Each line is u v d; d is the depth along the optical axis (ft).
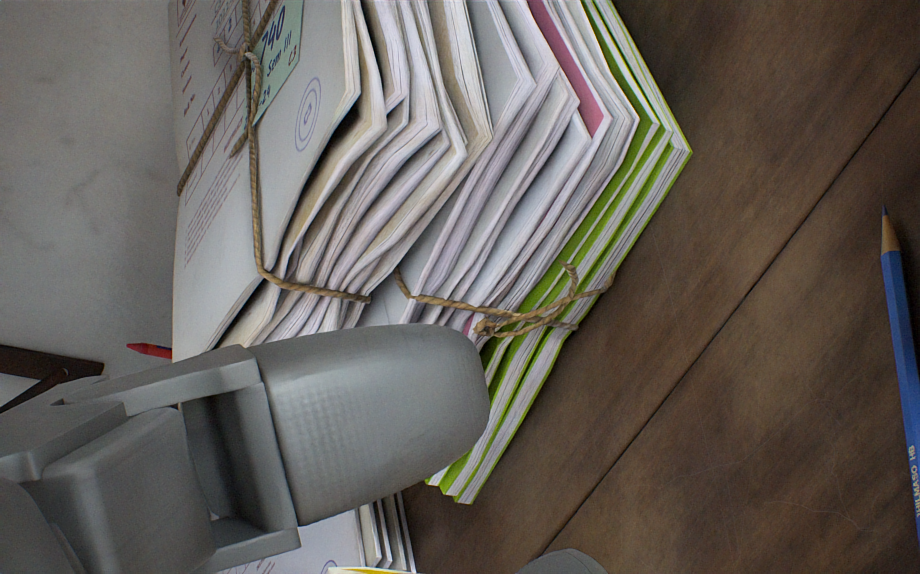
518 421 2.412
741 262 1.976
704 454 1.972
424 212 2.062
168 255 3.657
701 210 2.081
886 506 1.644
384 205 2.072
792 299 1.866
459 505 2.564
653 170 2.146
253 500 0.686
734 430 1.924
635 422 2.133
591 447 2.225
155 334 3.841
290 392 0.671
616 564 2.108
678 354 2.069
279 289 2.194
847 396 1.739
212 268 2.369
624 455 2.142
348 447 0.679
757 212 1.963
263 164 2.270
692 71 2.161
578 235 2.218
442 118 2.023
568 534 2.236
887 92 1.767
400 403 0.688
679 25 2.213
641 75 2.192
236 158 2.388
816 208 1.854
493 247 2.204
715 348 1.994
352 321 2.276
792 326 1.856
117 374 3.921
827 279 1.811
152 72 3.269
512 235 2.151
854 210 1.787
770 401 1.868
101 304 3.734
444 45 2.109
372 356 0.689
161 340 3.859
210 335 2.304
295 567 2.965
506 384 2.348
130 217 3.551
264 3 2.431
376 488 0.690
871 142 1.779
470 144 2.015
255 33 2.409
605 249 2.223
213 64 2.620
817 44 1.906
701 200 2.085
